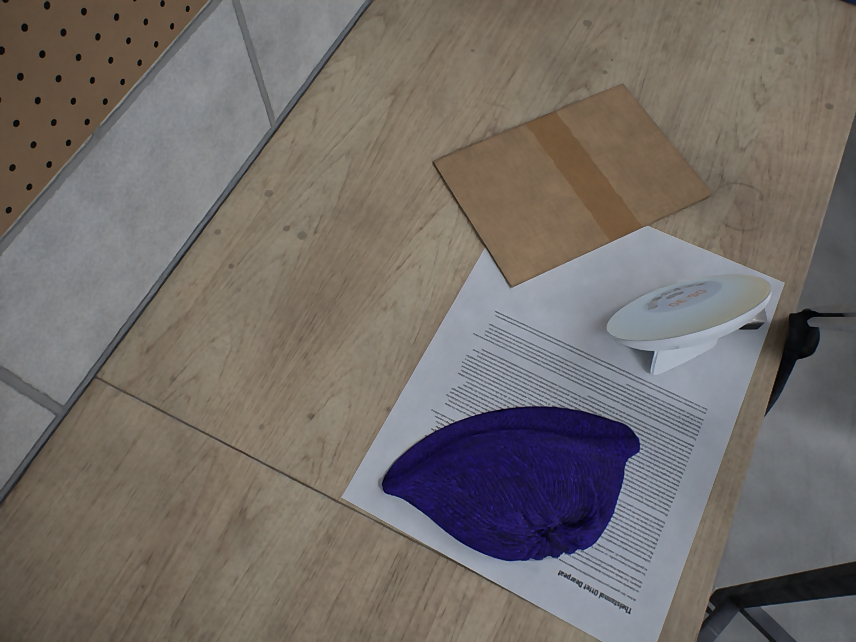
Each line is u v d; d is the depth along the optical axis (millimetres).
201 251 864
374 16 1033
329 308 829
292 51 910
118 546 715
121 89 624
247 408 777
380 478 742
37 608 690
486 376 790
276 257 859
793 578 1119
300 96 977
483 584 697
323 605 690
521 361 797
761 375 789
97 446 760
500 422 764
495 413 769
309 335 814
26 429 732
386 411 774
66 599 694
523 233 865
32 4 509
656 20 1026
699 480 738
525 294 834
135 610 689
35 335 688
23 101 536
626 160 913
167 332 817
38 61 533
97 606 691
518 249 856
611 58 995
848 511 1601
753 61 990
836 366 1752
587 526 694
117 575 703
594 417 766
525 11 1036
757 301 676
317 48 966
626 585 695
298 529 721
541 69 987
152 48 639
